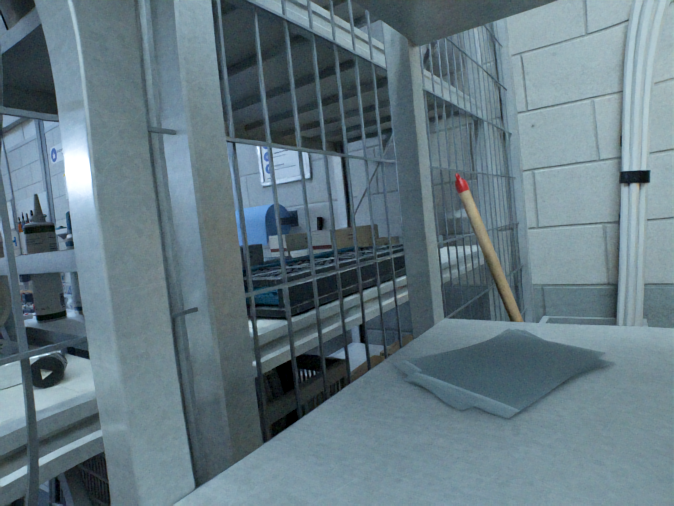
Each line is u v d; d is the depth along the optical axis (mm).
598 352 390
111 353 215
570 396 309
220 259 350
